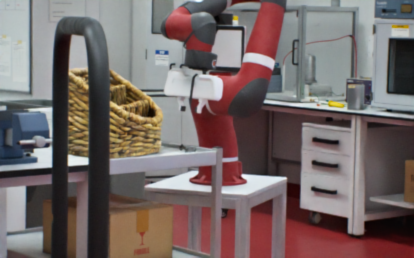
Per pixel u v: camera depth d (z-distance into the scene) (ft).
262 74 12.311
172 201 12.565
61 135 6.456
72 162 9.406
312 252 20.340
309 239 21.544
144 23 31.069
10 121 9.155
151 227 11.445
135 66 31.515
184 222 23.074
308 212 24.581
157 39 27.541
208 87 11.615
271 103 23.319
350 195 21.778
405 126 22.723
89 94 4.930
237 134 26.208
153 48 27.692
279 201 13.507
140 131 11.089
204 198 12.420
